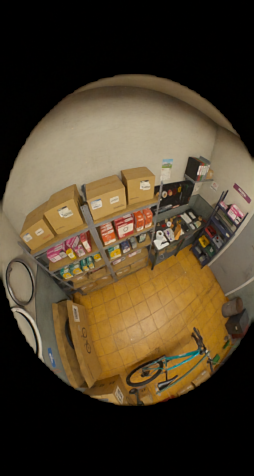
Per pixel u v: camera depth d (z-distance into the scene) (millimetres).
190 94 421
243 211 1256
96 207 970
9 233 684
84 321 1797
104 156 1000
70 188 922
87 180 1098
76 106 486
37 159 608
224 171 1415
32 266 1128
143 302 2211
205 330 1695
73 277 1527
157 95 636
